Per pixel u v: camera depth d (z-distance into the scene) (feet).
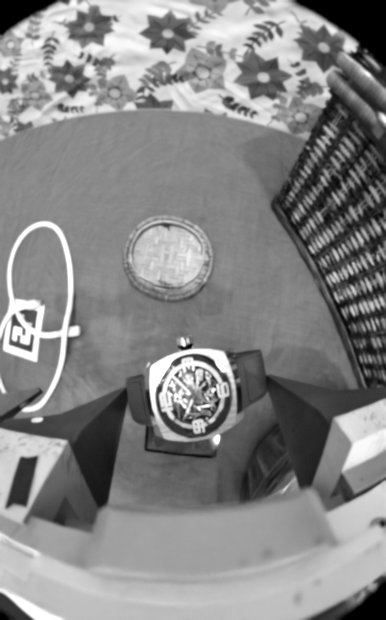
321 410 0.189
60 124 1.200
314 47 0.407
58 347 1.036
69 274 1.038
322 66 0.496
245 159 1.061
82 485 0.187
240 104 0.976
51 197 1.125
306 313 0.969
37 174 1.159
